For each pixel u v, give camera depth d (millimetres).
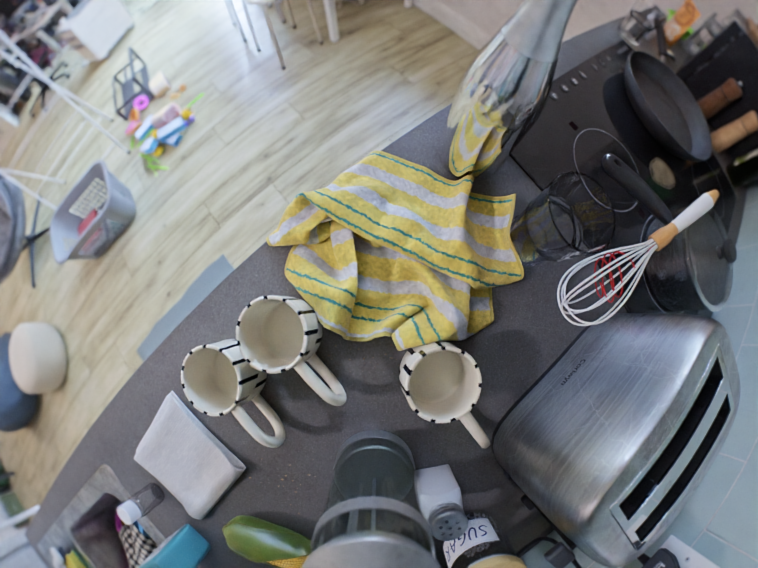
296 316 339
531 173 360
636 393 186
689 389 152
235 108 1354
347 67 1381
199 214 1292
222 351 269
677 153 345
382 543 141
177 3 1497
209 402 285
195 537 296
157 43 1437
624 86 386
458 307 303
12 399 874
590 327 327
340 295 304
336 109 1351
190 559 255
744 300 278
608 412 197
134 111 1288
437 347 272
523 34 152
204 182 1309
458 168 333
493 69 190
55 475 1098
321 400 335
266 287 348
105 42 1292
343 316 305
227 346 286
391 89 1366
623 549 137
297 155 1323
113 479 309
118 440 322
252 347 295
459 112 256
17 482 1035
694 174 371
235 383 330
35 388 913
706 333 160
